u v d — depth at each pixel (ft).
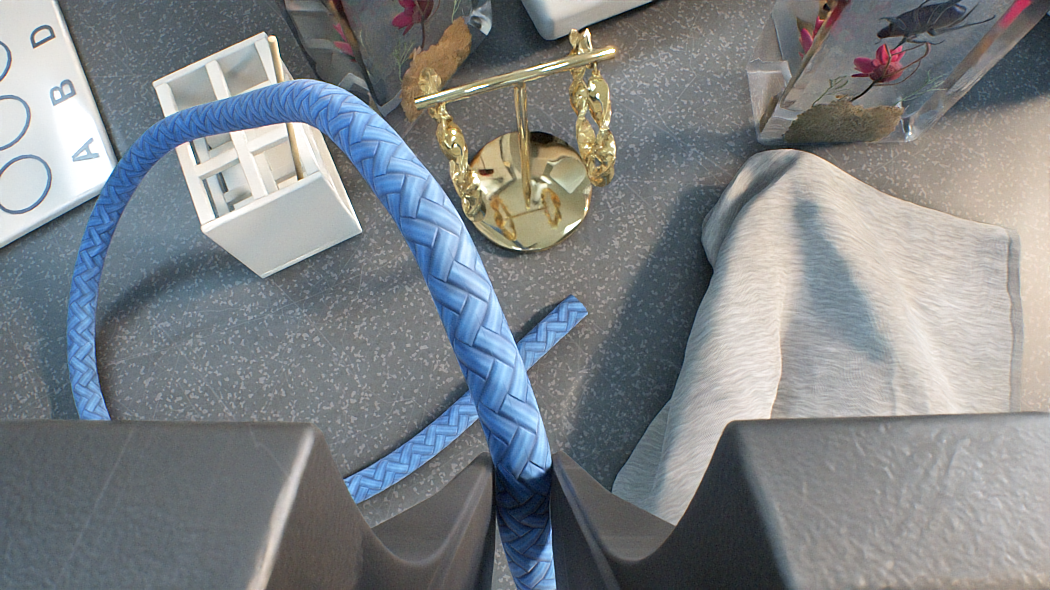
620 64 1.069
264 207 0.828
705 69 1.064
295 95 0.544
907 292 0.926
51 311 0.992
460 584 0.276
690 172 1.022
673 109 1.048
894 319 0.865
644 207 1.010
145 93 1.078
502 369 0.409
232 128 0.709
